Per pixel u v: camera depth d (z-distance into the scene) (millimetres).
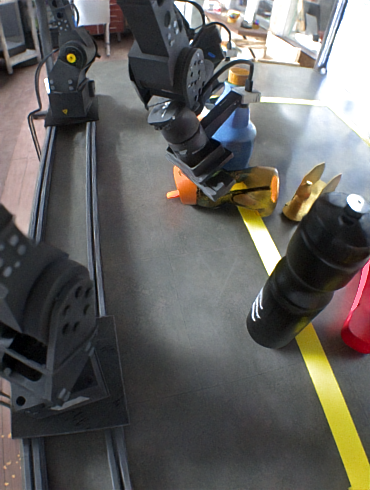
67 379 236
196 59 297
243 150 533
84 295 222
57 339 198
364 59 957
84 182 564
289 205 542
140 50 274
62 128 686
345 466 294
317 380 365
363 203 214
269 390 354
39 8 1507
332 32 1047
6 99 2435
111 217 513
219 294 438
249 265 475
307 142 742
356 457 301
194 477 285
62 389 225
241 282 454
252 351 387
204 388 352
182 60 286
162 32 232
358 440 314
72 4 504
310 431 322
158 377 356
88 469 279
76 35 537
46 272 196
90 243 449
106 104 776
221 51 544
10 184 1695
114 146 647
